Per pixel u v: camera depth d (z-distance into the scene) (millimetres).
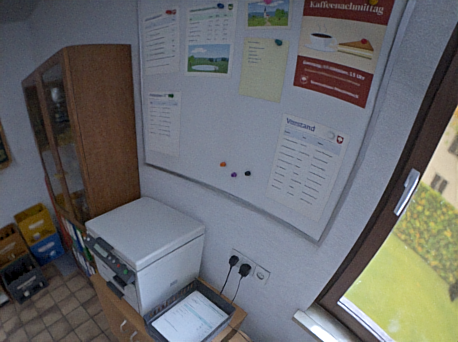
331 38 162
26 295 2071
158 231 902
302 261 705
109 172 978
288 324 926
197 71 484
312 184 506
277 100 404
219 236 969
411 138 226
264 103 439
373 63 143
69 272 2306
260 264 876
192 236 915
